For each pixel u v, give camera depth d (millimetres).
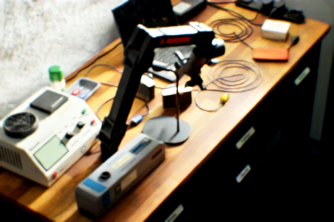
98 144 2343
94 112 2486
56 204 2120
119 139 2215
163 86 2603
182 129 2378
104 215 2078
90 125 2307
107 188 2045
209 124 2412
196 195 2396
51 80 2420
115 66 2721
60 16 2578
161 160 2253
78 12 2677
